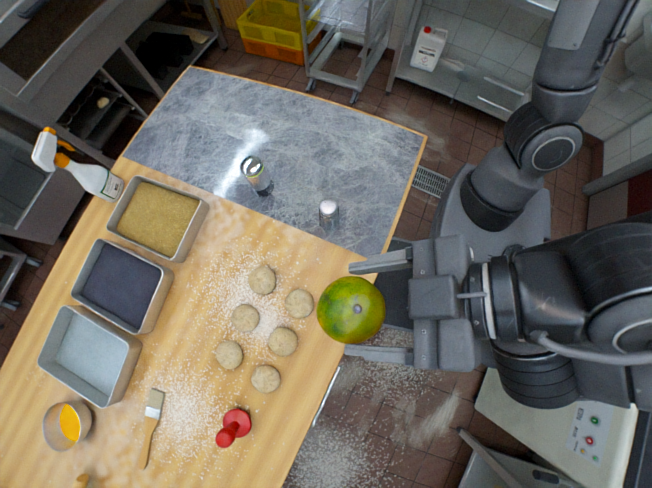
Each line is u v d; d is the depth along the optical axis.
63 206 1.383
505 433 1.261
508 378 0.289
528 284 0.138
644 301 0.092
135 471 0.467
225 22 1.929
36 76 0.865
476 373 1.345
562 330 0.123
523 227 0.512
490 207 0.465
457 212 0.518
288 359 0.533
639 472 0.490
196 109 0.681
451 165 1.642
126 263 0.549
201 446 0.485
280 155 0.640
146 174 0.635
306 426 0.500
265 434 0.495
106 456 0.473
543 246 0.399
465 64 1.598
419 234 1.531
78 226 0.601
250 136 0.655
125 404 0.502
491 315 0.150
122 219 0.575
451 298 0.157
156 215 0.584
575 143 0.322
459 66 1.580
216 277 0.572
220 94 0.693
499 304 0.144
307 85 1.799
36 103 0.922
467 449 1.246
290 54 1.770
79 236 0.595
